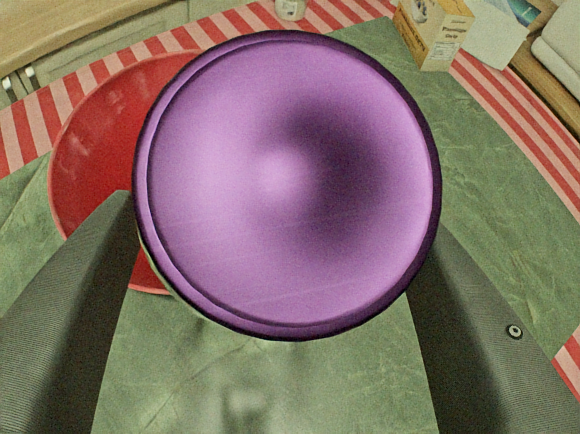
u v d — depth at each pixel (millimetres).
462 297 71
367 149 79
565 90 730
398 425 420
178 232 71
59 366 52
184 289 70
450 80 676
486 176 589
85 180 416
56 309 58
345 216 77
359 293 76
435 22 589
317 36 78
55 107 567
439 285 79
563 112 708
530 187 591
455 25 579
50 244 470
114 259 79
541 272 525
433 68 672
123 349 428
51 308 57
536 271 525
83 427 58
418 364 454
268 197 74
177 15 802
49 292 60
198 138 73
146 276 413
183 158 72
